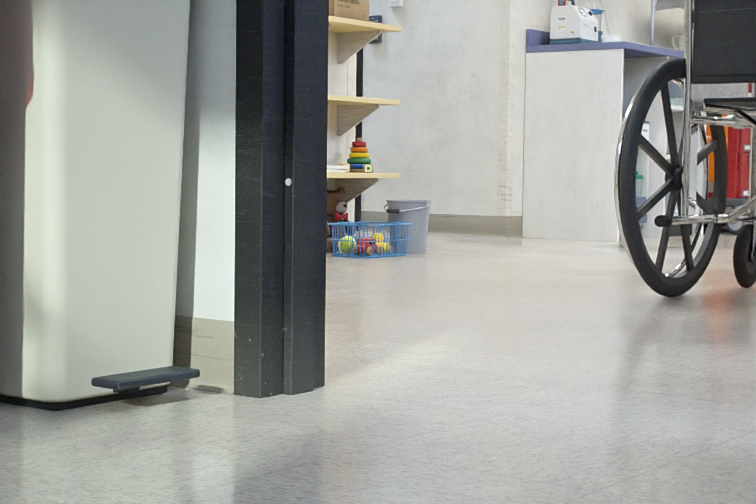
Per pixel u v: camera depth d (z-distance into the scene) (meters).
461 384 2.068
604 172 6.290
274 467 1.482
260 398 1.919
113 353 1.853
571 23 6.423
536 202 6.508
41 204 1.763
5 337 1.826
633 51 6.349
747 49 3.372
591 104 6.313
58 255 1.768
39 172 1.760
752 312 3.188
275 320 1.936
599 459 1.546
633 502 1.347
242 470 1.465
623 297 3.520
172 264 1.929
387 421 1.759
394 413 1.817
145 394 1.921
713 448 1.616
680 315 3.100
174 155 1.915
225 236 1.959
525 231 6.551
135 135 1.853
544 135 6.466
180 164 1.927
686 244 3.597
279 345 1.946
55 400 1.789
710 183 7.138
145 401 1.882
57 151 1.753
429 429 1.709
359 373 2.164
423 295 3.500
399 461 1.521
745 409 1.884
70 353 1.793
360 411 1.828
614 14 7.209
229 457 1.529
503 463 1.518
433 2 6.630
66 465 1.477
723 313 3.157
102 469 1.461
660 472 1.483
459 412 1.831
